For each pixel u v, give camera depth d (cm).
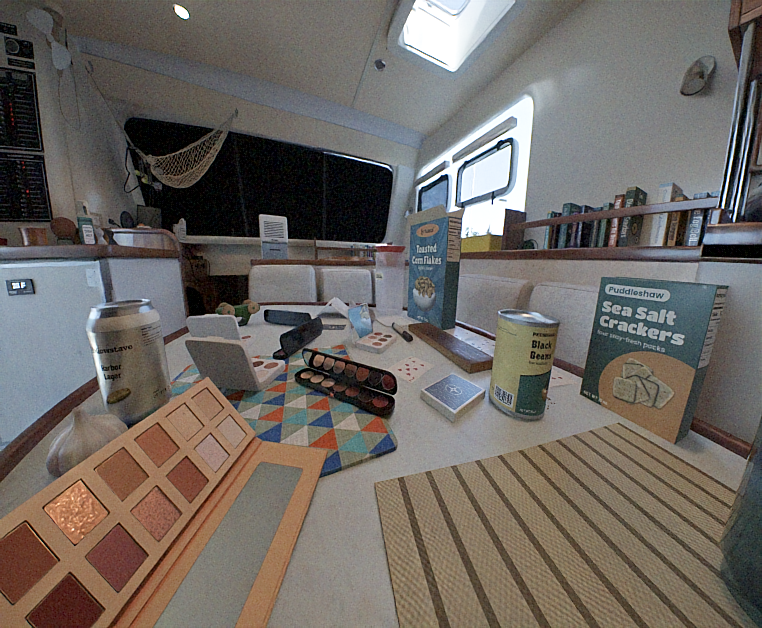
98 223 124.8
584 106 91.1
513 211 116.1
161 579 11.6
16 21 81.9
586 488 18.0
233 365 28.4
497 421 26.7
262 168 188.2
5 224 91.6
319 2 97.6
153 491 13.4
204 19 103.3
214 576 12.0
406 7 94.5
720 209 26.8
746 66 25.1
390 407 27.0
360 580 12.8
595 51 85.1
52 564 8.8
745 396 24.9
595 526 15.1
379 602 11.9
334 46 120.0
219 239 195.8
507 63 122.4
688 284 21.0
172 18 101.3
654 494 17.0
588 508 16.4
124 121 141.8
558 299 79.2
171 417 16.6
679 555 12.9
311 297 151.8
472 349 44.7
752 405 24.3
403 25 102.7
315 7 99.8
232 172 181.1
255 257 218.2
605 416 27.3
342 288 168.3
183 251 170.4
